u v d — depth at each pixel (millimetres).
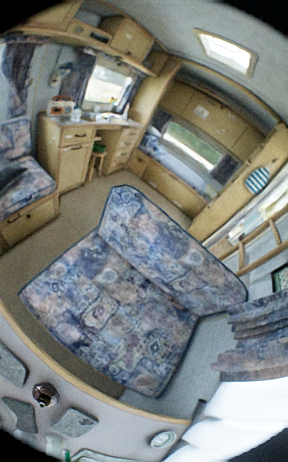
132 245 708
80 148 1106
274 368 159
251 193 1239
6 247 813
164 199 2192
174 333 656
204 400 261
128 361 495
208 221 1703
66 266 650
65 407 148
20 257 885
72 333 485
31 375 172
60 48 375
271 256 510
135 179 2192
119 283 715
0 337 190
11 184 700
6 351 165
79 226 1306
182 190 2017
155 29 392
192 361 531
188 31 309
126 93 1317
